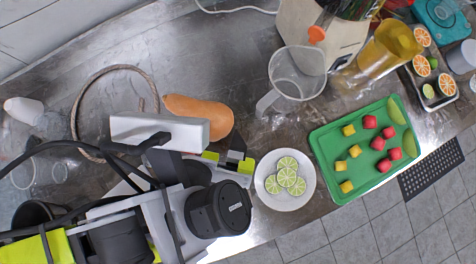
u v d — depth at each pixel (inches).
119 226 6.97
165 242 7.36
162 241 7.28
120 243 6.76
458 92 20.77
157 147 7.39
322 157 20.08
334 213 49.77
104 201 7.84
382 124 20.56
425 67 20.81
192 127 7.02
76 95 21.56
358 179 19.69
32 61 18.99
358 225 49.19
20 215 16.01
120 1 18.47
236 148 12.98
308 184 19.66
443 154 51.71
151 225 7.35
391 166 19.87
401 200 50.00
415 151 19.13
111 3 18.14
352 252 48.06
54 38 18.09
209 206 7.66
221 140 20.79
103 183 20.06
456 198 49.74
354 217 49.53
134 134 7.37
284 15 19.17
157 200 7.86
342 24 14.52
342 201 19.37
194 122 7.09
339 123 20.56
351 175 19.76
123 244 6.81
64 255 6.06
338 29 15.04
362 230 48.95
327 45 16.60
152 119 7.18
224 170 12.30
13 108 17.77
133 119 7.23
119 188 19.44
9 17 14.07
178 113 13.85
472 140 52.56
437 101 21.35
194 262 7.76
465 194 49.89
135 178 19.61
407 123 20.64
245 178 12.25
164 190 7.76
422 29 21.71
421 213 49.28
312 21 15.90
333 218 49.57
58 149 20.56
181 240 8.29
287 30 19.92
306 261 47.91
